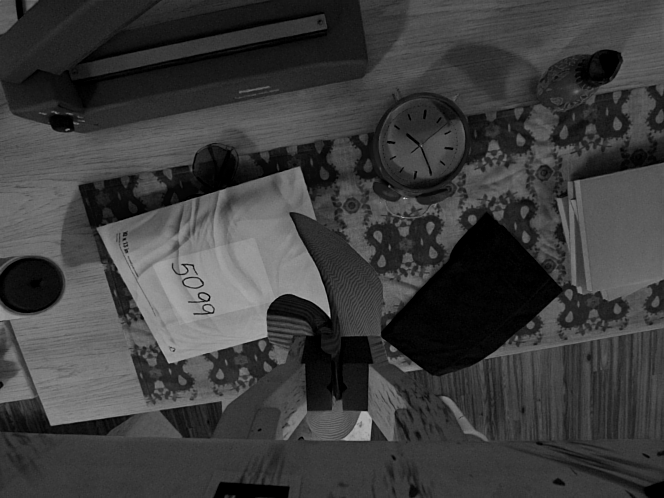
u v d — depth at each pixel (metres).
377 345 0.084
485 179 0.386
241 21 0.293
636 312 0.421
